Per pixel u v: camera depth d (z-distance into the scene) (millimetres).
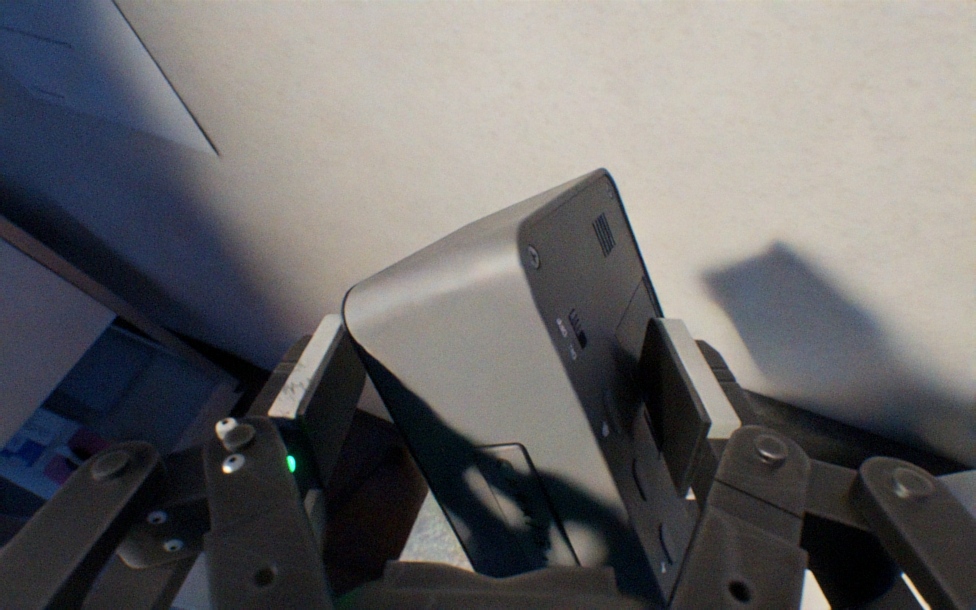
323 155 346
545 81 225
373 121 295
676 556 114
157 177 495
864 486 73
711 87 197
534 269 89
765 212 239
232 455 78
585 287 107
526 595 61
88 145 494
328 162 351
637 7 182
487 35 216
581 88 221
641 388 122
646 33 189
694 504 136
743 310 311
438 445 112
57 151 542
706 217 257
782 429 390
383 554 1198
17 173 672
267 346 1037
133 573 82
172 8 279
